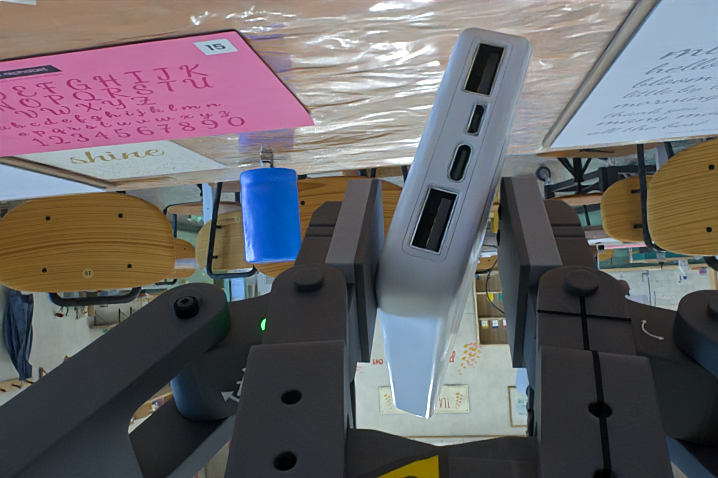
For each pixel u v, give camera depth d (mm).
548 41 317
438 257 114
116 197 1422
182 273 3513
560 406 68
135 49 293
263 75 338
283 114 413
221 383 99
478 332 8194
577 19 292
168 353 88
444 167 121
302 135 482
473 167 120
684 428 91
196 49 297
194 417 102
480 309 8521
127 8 254
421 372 166
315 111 418
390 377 188
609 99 410
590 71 369
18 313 5292
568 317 88
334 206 134
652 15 277
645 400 68
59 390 83
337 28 286
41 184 591
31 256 1391
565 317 88
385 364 8725
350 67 337
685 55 332
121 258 1429
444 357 154
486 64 133
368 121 452
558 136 517
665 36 303
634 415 66
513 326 112
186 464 97
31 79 324
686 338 86
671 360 87
